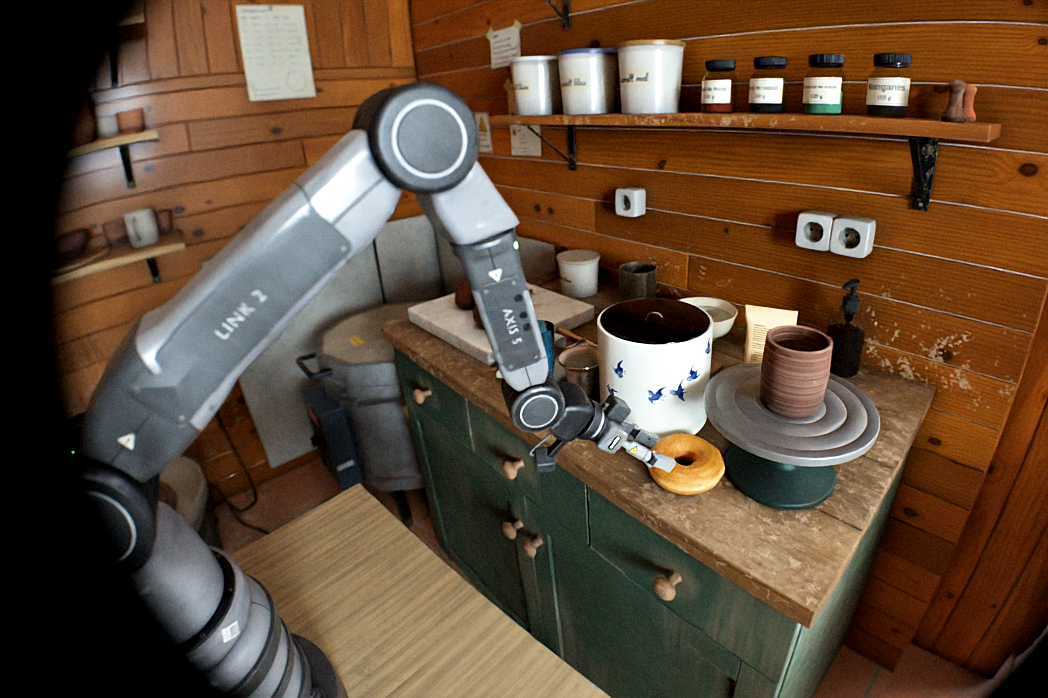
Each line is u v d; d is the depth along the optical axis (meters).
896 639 1.017
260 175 1.501
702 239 1.109
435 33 1.635
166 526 0.329
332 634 0.528
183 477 1.277
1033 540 0.852
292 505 1.618
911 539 0.940
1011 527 0.882
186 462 1.271
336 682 0.435
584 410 0.519
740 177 1.002
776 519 0.578
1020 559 0.878
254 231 0.301
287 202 0.308
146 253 1.119
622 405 0.558
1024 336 0.715
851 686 1.028
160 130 1.259
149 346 0.268
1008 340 0.734
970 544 0.953
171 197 1.325
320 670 0.444
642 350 0.654
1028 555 0.864
